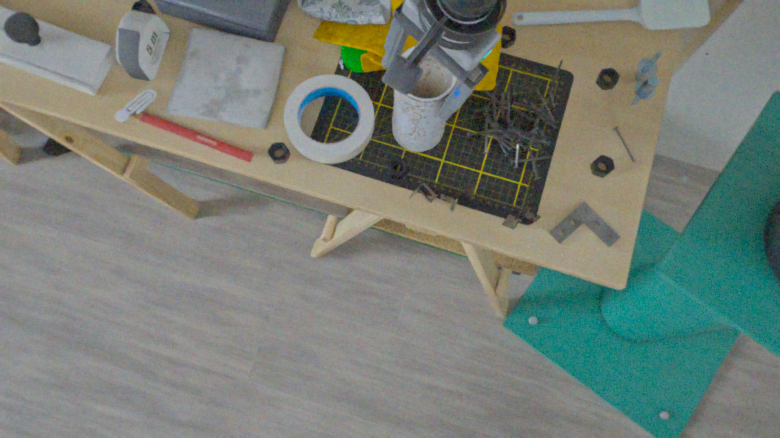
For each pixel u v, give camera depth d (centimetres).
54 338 146.0
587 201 78.4
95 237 152.7
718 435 141.9
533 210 77.7
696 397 142.9
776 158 88.2
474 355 146.0
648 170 79.6
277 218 154.5
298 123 77.9
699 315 108.7
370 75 82.5
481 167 79.2
